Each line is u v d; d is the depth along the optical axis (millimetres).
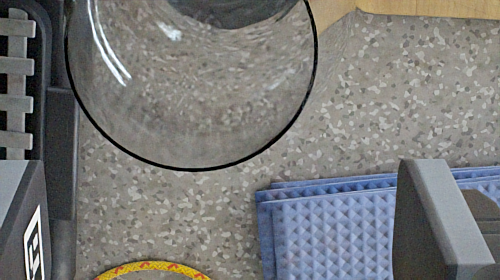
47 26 412
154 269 493
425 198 146
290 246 475
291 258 477
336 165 477
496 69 458
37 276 153
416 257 148
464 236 135
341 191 473
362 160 475
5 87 430
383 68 460
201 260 495
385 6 441
